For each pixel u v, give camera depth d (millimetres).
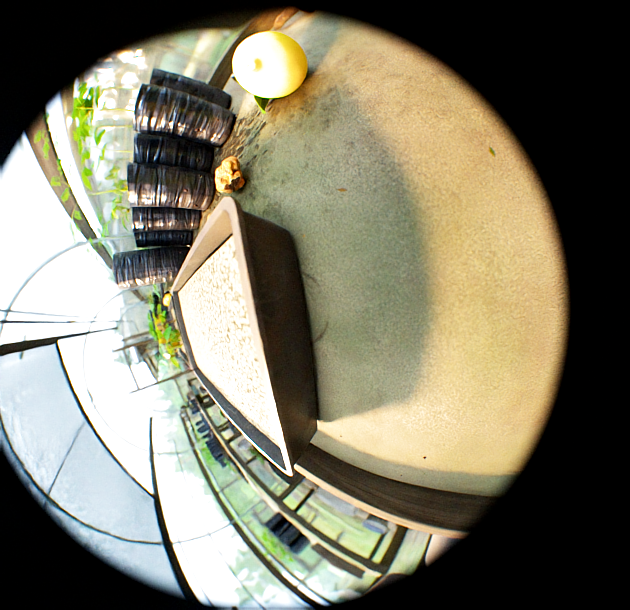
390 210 62
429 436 55
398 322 74
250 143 121
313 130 72
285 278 101
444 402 50
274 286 92
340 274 98
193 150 158
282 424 83
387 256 72
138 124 70
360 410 102
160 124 85
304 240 112
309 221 105
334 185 81
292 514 549
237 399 181
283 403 92
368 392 95
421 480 50
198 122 104
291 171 101
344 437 118
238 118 122
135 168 108
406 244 61
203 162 181
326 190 87
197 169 187
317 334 124
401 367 74
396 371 77
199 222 277
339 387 120
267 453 124
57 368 477
